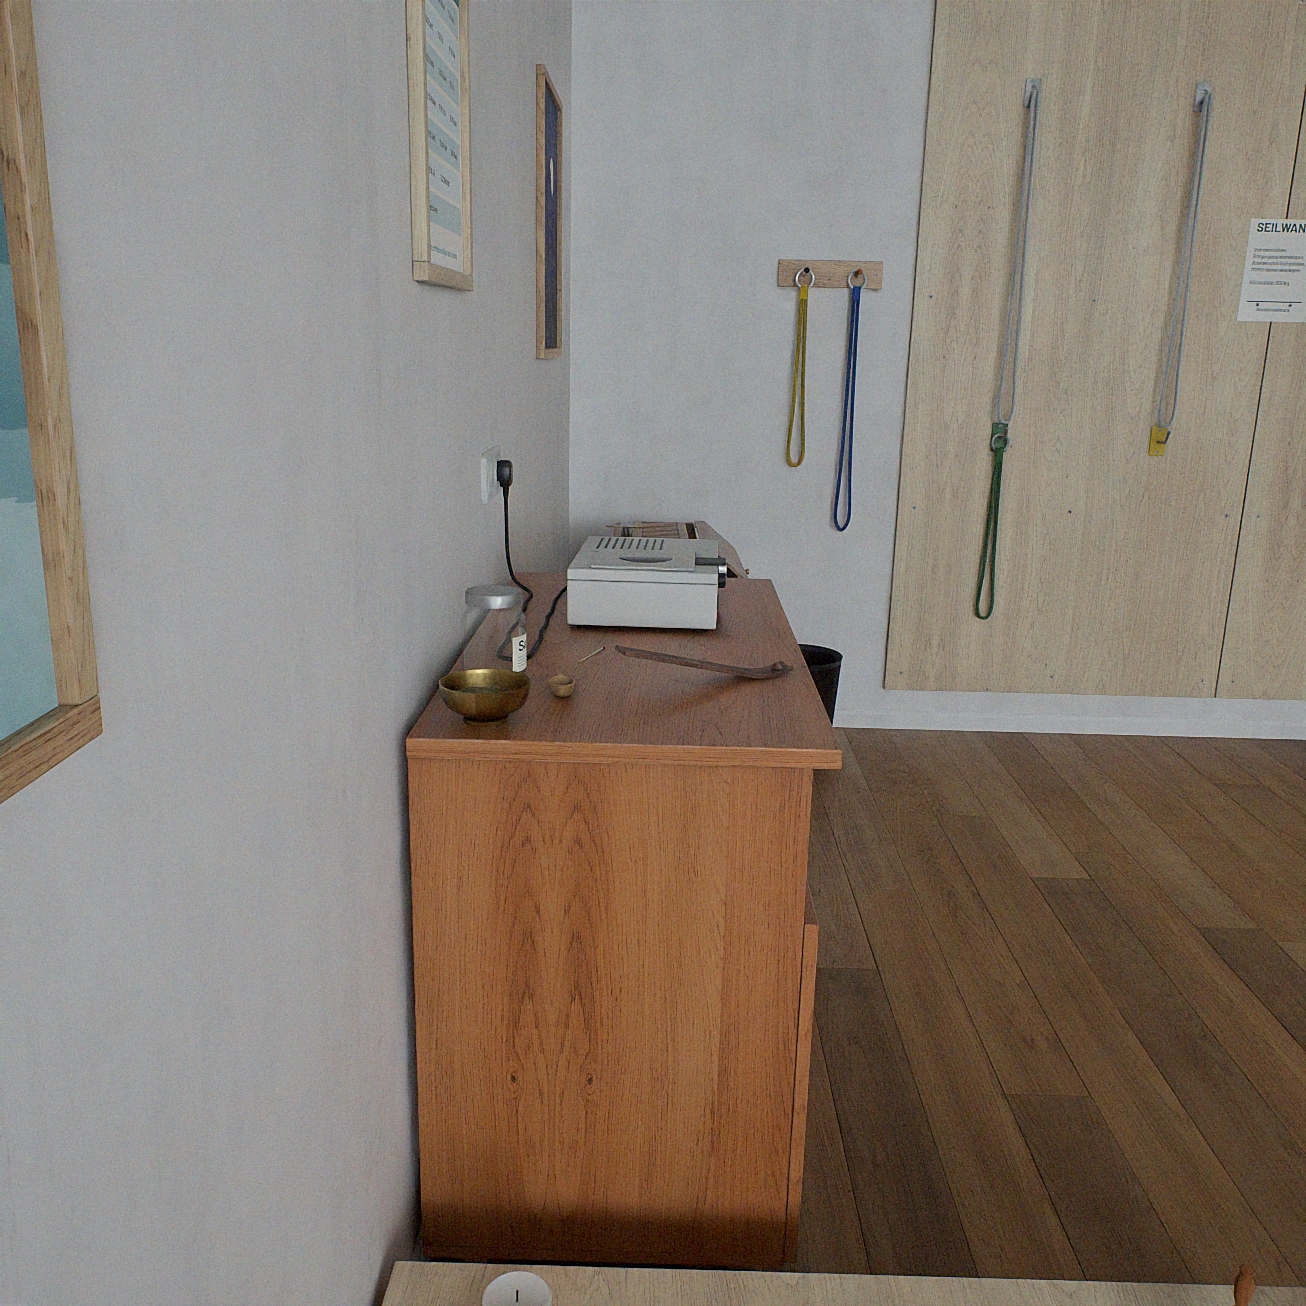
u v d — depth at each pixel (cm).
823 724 147.6
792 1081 151.0
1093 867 299.1
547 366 306.6
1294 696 397.2
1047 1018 231.5
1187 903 280.9
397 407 138.1
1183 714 402.0
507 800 141.8
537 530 293.0
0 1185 57.8
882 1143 193.9
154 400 72.8
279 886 99.5
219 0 81.5
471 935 146.4
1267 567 386.3
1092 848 310.4
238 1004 90.4
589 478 384.3
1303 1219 179.3
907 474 380.2
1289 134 353.4
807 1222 176.2
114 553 68.1
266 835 95.8
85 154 63.5
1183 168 356.1
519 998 148.5
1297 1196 184.2
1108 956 255.4
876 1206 179.7
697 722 147.2
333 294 110.8
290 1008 103.4
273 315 94.2
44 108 59.3
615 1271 139.6
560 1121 152.9
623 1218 156.5
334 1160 119.1
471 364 189.0
